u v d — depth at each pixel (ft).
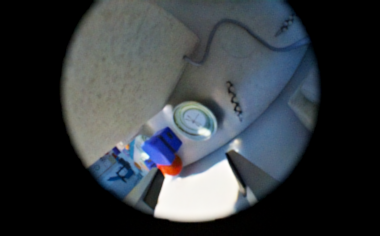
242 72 0.435
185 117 0.615
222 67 0.468
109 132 0.212
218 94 0.517
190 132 0.625
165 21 0.173
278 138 0.244
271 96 0.400
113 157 9.384
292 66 0.305
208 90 0.533
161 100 0.503
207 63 0.491
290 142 0.179
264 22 0.307
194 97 0.579
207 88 0.532
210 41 0.434
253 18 0.324
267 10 0.273
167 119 0.726
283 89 0.366
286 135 0.214
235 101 0.444
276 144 0.235
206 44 0.462
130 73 0.188
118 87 0.175
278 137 0.247
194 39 0.365
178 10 0.448
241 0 0.309
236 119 0.516
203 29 0.441
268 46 0.311
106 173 3.060
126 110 0.252
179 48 0.315
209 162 0.591
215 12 0.386
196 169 0.652
